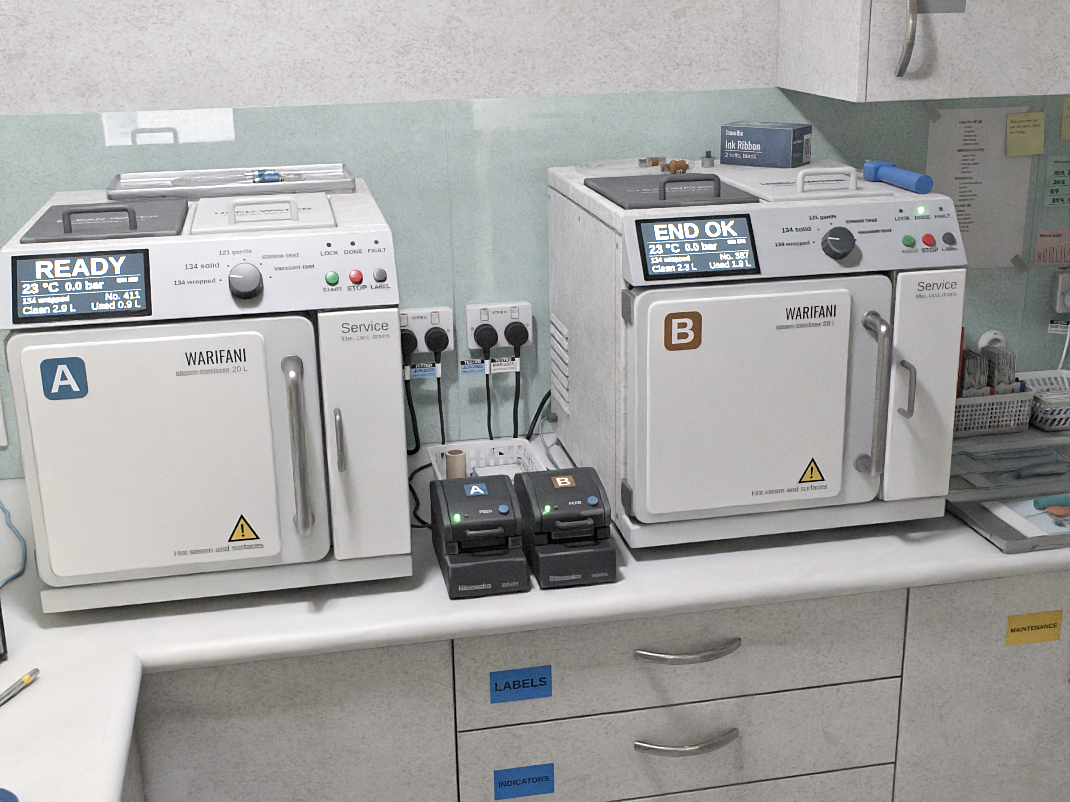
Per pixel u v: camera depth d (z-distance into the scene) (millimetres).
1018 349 2546
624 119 2256
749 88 2290
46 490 1631
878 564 1843
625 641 1794
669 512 1832
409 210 2229
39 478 1625
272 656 1676
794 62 2208
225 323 1620
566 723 1814
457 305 2295
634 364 1766
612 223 1806
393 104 2171
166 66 2089
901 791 1966
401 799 1797
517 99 2210
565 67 2216
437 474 2058
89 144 2095
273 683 1707
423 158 2208
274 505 1696
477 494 1802
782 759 1905
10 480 2222
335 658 1714
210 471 1666
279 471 1690
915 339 1831
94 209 1660
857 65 1975
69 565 1665
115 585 1698
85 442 1623
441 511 1772
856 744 1924
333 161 2179
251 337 1625
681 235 1755
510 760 1813
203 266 1629
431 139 2201
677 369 1769
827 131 2336
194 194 1922
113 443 1630
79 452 1625
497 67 2193
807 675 1870
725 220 1772
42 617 1735
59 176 2100
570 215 2060
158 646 1654
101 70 2072
